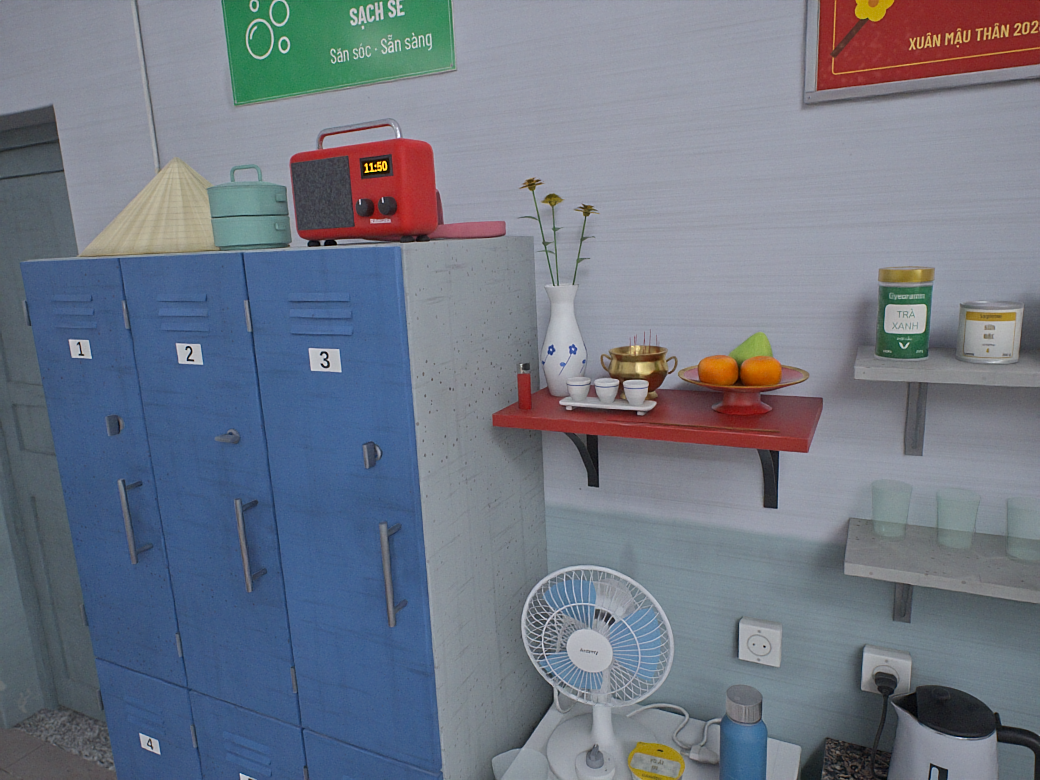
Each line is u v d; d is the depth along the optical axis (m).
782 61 1.153
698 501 1.370
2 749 2.720
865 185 1.138
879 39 1.083
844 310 1.189
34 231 2.409
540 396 1.334
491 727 1.349
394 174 1.084
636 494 1.424
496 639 1.349
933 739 1.054
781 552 1.320
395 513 1.114
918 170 1.102
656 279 1.317
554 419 1.172
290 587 1.255
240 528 1.216
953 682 1.234
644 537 1.436
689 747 1.339
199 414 1.266
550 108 1.338
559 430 1.172
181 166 1.457
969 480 1.160
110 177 1.907
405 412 1.064
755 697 1.121
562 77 1.316
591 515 1.479
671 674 1.473
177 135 1.769
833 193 1.160
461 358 1.183
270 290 1.132
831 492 1.258
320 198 1.173
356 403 1.102
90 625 1.566
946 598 1.211
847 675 1.313
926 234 1.115
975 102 1.054
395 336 1.044
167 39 1.719
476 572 1.266
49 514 2.727
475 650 1.278
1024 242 1.063
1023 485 1.128
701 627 1.422
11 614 2.826
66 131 1.946
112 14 1.781
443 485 1.154
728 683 1.421
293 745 1.342
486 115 1.398
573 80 1.308
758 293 1.243
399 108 1.479
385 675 1.197
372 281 1.041
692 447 1.353
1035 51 1.005
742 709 1.106
